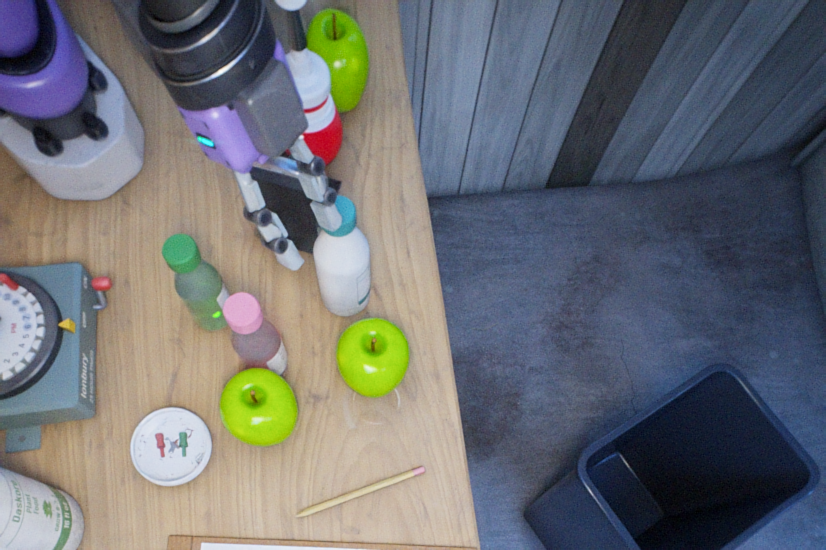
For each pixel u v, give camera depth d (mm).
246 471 566
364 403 582
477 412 1508
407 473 561
